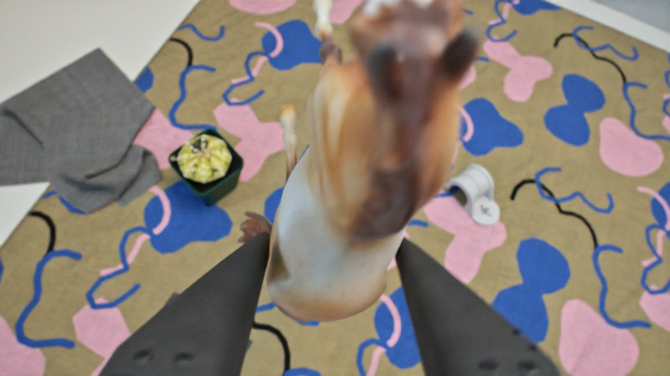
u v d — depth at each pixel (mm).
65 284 535
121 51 682
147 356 112
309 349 535
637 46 805
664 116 743
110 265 550
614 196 668
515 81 738
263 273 181
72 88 645
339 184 135
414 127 78
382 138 85
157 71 673
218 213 592
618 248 633
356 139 124
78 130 610
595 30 809
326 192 142
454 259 601
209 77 678
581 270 613
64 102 635
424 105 75
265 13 741
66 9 704
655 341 583
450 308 140
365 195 114
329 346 539
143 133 628
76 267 545
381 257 171
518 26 791
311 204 161
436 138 80
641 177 688
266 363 524
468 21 783
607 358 567
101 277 543
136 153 599
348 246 159
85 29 692
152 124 635
